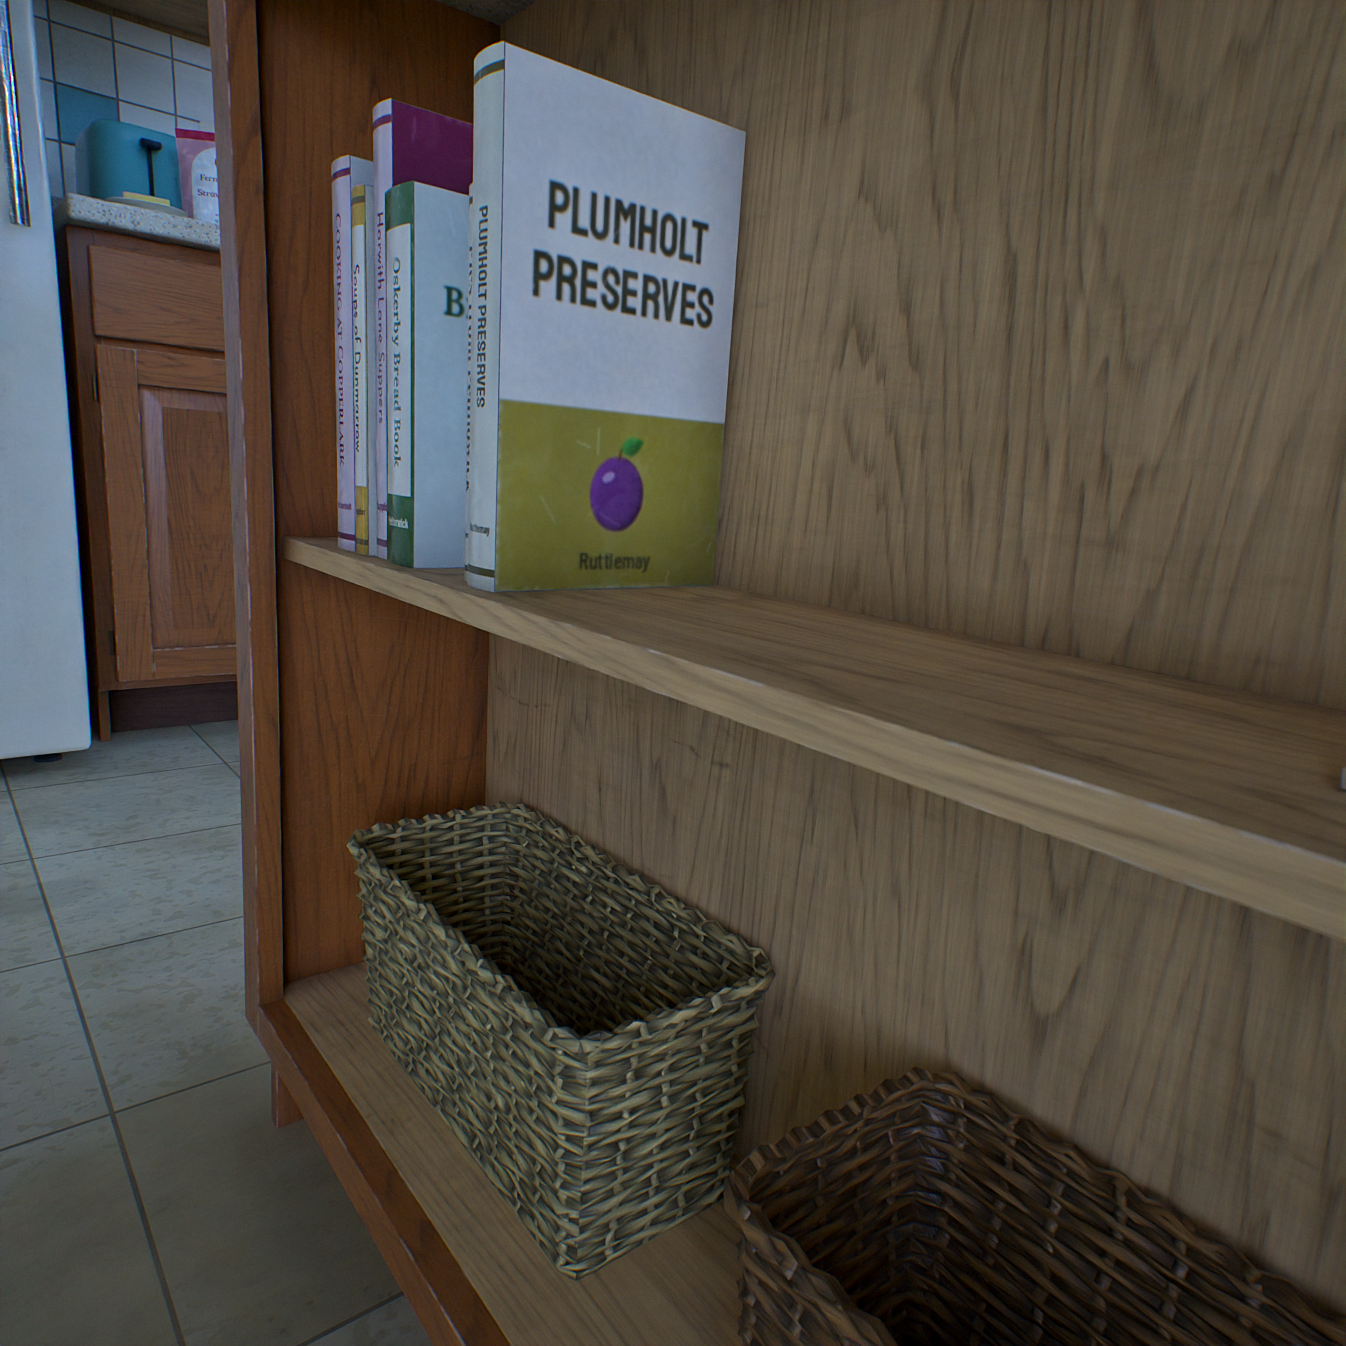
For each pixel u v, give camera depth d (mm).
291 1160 770
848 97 483
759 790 573
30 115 1395
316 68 665
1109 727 287
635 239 500
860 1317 327
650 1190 535
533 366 478
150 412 1683
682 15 574
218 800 1519
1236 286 352
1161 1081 396
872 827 506
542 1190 525
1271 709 328
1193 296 363
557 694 749
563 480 502
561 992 734
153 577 1738
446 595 499
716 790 605
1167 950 390
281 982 756
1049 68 401
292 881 767
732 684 327
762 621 451
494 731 838
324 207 684
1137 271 379
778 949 571
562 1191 507
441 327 549
